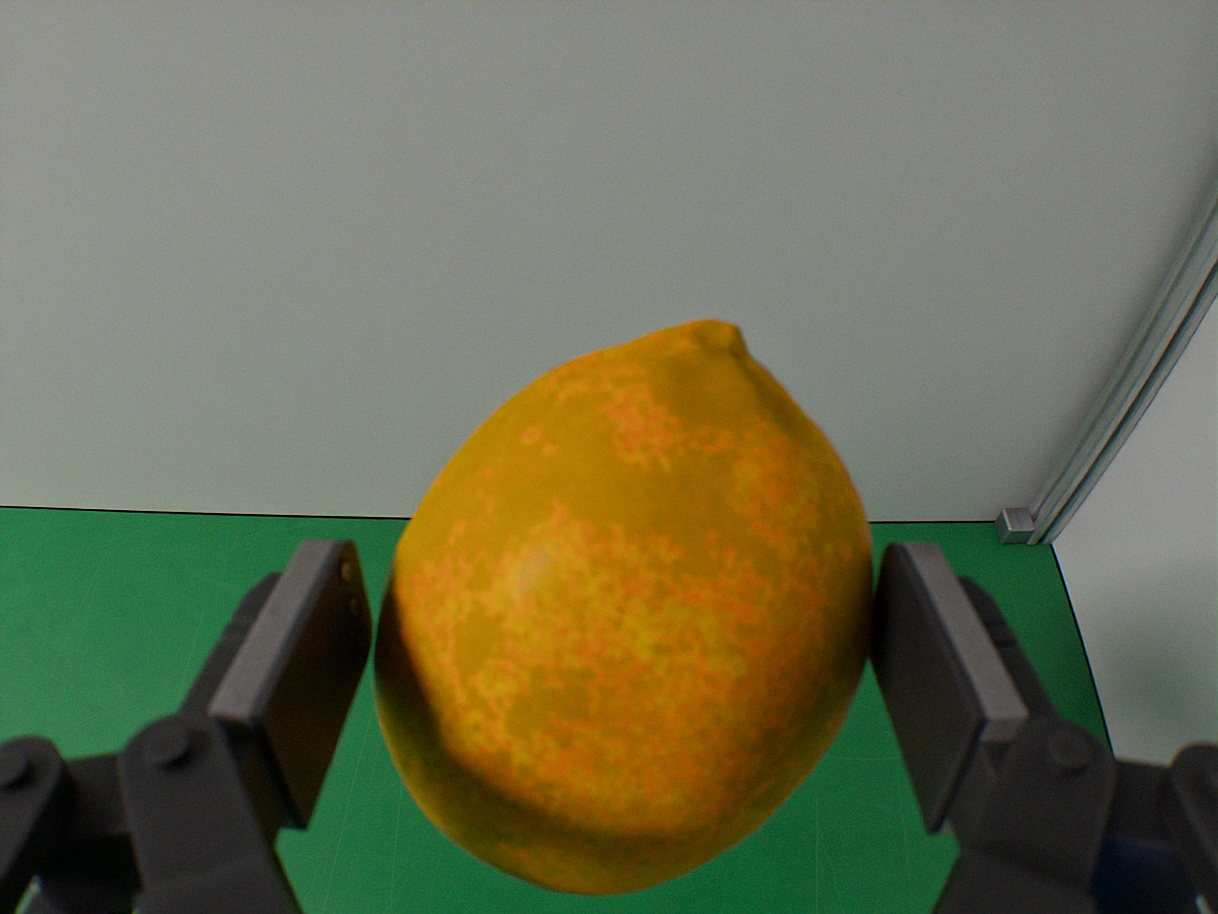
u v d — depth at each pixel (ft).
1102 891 0.235
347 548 0.364
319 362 1.288
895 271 1.120
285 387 1.336
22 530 1.617
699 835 0.328
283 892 0.194
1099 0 0.763
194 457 1.496
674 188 1.026
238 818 0.221
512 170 1.007
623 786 0.308
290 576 0.337
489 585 0.314
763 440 0.333
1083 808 0.218
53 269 1.111
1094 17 0.782
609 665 0.298
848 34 0.843
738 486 0.315
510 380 1.319
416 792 0.358
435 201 1.045
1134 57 0.814
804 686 0.320
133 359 1.278
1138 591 1.252
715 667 0.299
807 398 1.340
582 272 1.140
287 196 1.032
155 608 1.499
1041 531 1.541
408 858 1.210
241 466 1.517
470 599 0.319
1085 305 1.147
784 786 0.353
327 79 0.896
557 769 0.308
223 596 1.521
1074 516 1.492
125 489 1.590
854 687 0.358
